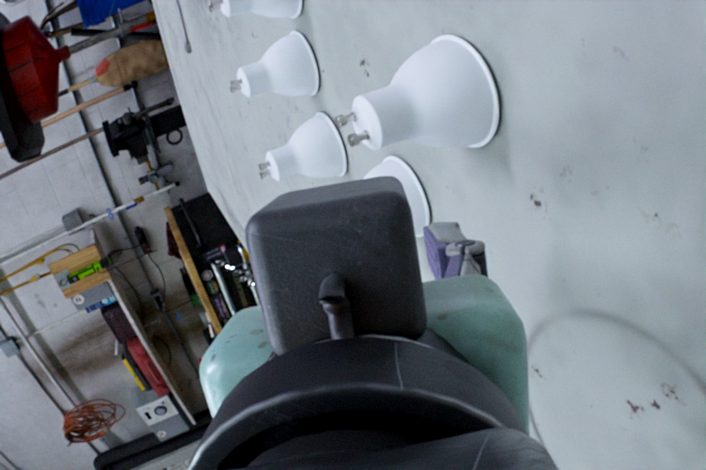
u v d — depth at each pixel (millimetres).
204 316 3023
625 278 167
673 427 163
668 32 113
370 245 68
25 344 2644
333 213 68
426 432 55
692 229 132
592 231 175
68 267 2357
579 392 217
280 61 339
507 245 230
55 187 2400
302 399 50
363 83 295
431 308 82
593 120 154
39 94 1352
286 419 51
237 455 57
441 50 194
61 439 3044
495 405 54
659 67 121
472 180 236
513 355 76
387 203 68
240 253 1710
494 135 207
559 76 160
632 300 167
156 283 2953
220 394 79
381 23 248
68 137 2331
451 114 192
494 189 223
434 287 92
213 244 2367
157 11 1048
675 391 158
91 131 2274
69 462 3156
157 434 3159
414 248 70
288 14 328
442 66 190
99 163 2465
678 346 151
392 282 69
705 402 144
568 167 175
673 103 122
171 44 1008
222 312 2512
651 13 115
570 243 189
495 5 171
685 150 124
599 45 138
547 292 215
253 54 475
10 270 2428
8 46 1246
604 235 170
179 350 3238
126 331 2736
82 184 2476
